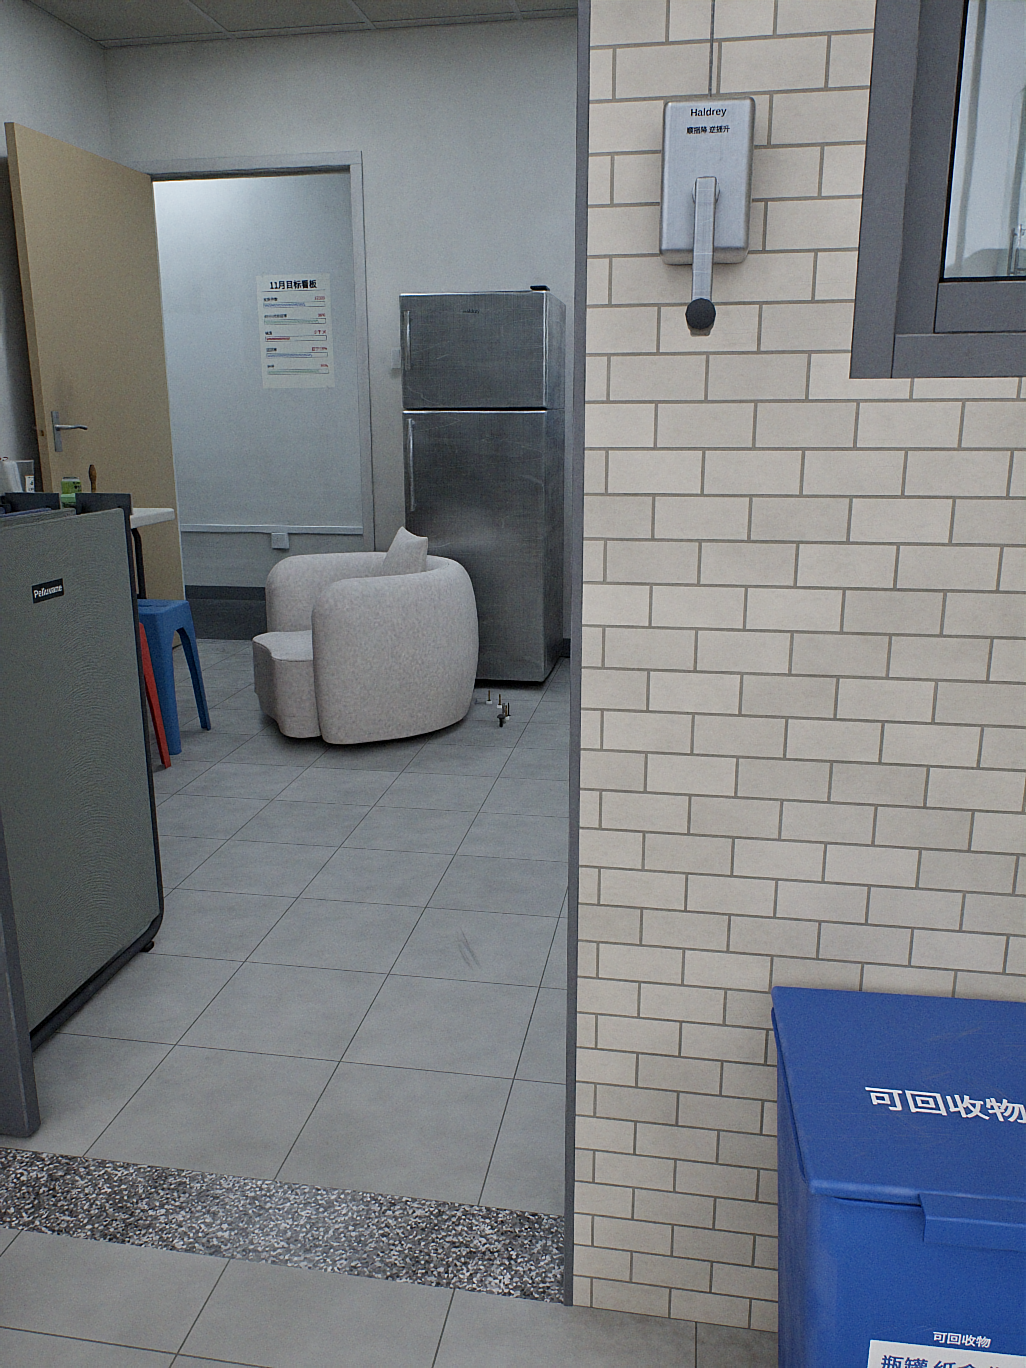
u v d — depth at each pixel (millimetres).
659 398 1061
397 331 4679
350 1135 1657
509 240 4509
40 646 1827
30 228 3926
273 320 5959
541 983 2095
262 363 6029
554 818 2943
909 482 1040
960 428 1020
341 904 2435
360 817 2957
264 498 6219
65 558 1888
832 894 1153
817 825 1138
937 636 1070
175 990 2076
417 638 3469
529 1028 1942
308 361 5982
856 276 1010
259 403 6089
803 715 1112
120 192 4473
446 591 3550
